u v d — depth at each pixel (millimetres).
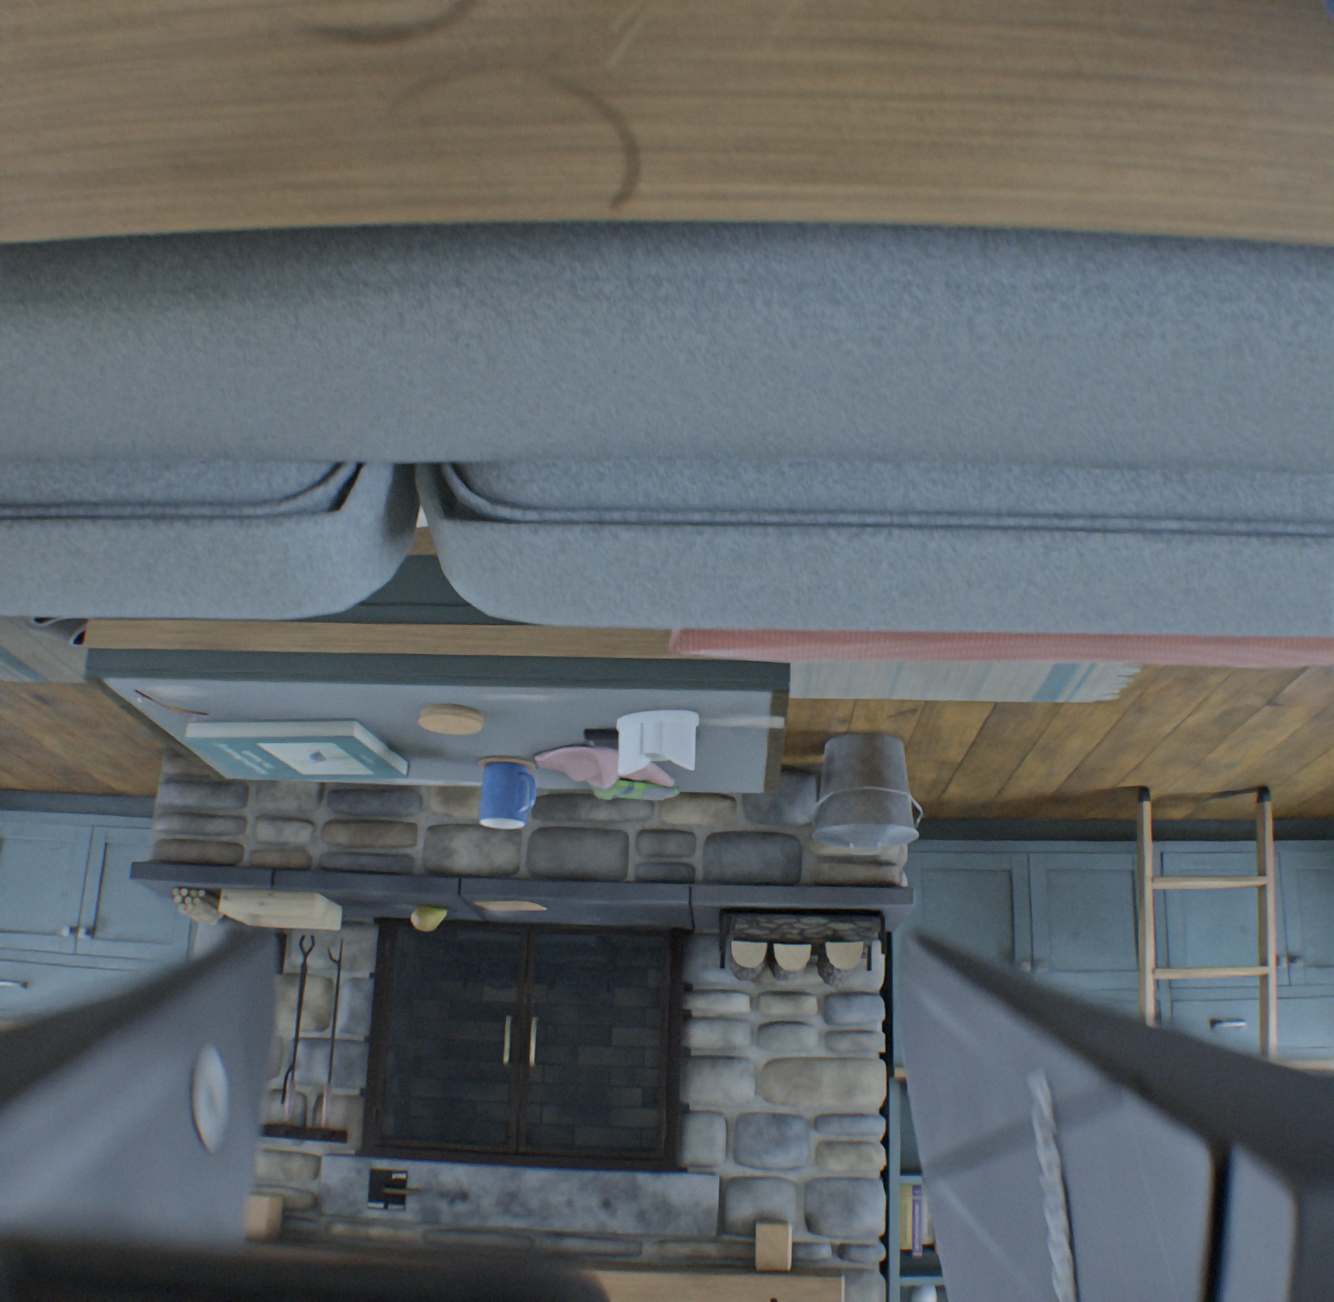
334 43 358
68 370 507
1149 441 542
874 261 464
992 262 463
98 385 518
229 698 1947
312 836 3882
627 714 1959
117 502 583
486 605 620
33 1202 79
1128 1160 87
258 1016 131
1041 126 384
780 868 3803
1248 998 4197
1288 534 564
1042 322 471
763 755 2142
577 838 3844
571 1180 3905
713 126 390
